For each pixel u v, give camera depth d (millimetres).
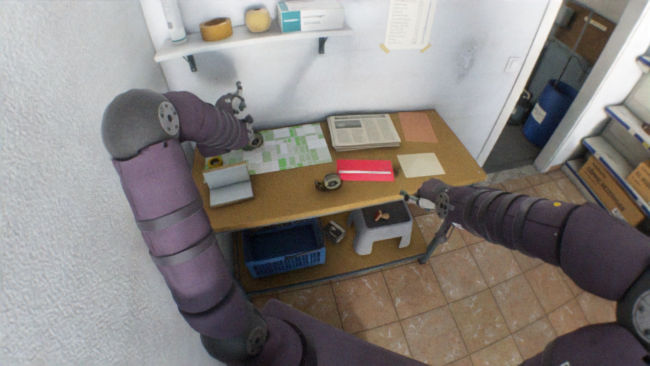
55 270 314
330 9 770
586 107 1688
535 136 2514
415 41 1066
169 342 621
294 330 533
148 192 284
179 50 739
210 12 807
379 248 1628
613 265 164
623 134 1815
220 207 946
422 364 529
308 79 1107
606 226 186
